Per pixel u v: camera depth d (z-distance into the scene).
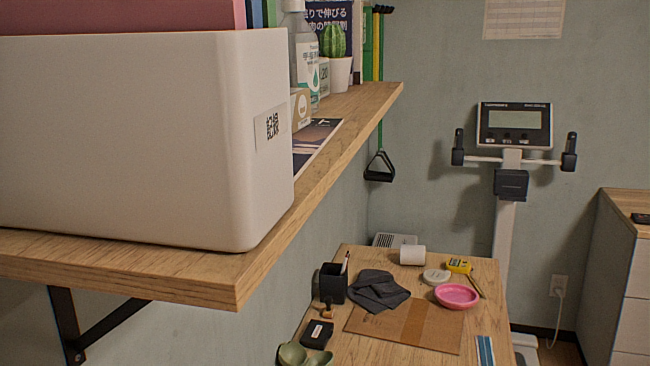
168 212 0.303
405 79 2.046
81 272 0.299
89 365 0.505
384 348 1.158
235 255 0.302
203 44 0.258
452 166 2.114
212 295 0.275
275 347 1.089
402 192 2.219
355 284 1.384
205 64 0.261
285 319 1.148
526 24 1.850
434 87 2.024
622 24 1.765
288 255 1.139
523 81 1.921
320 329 1.206
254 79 0.283
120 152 0.297
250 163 0.287
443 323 1.238
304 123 0.628
